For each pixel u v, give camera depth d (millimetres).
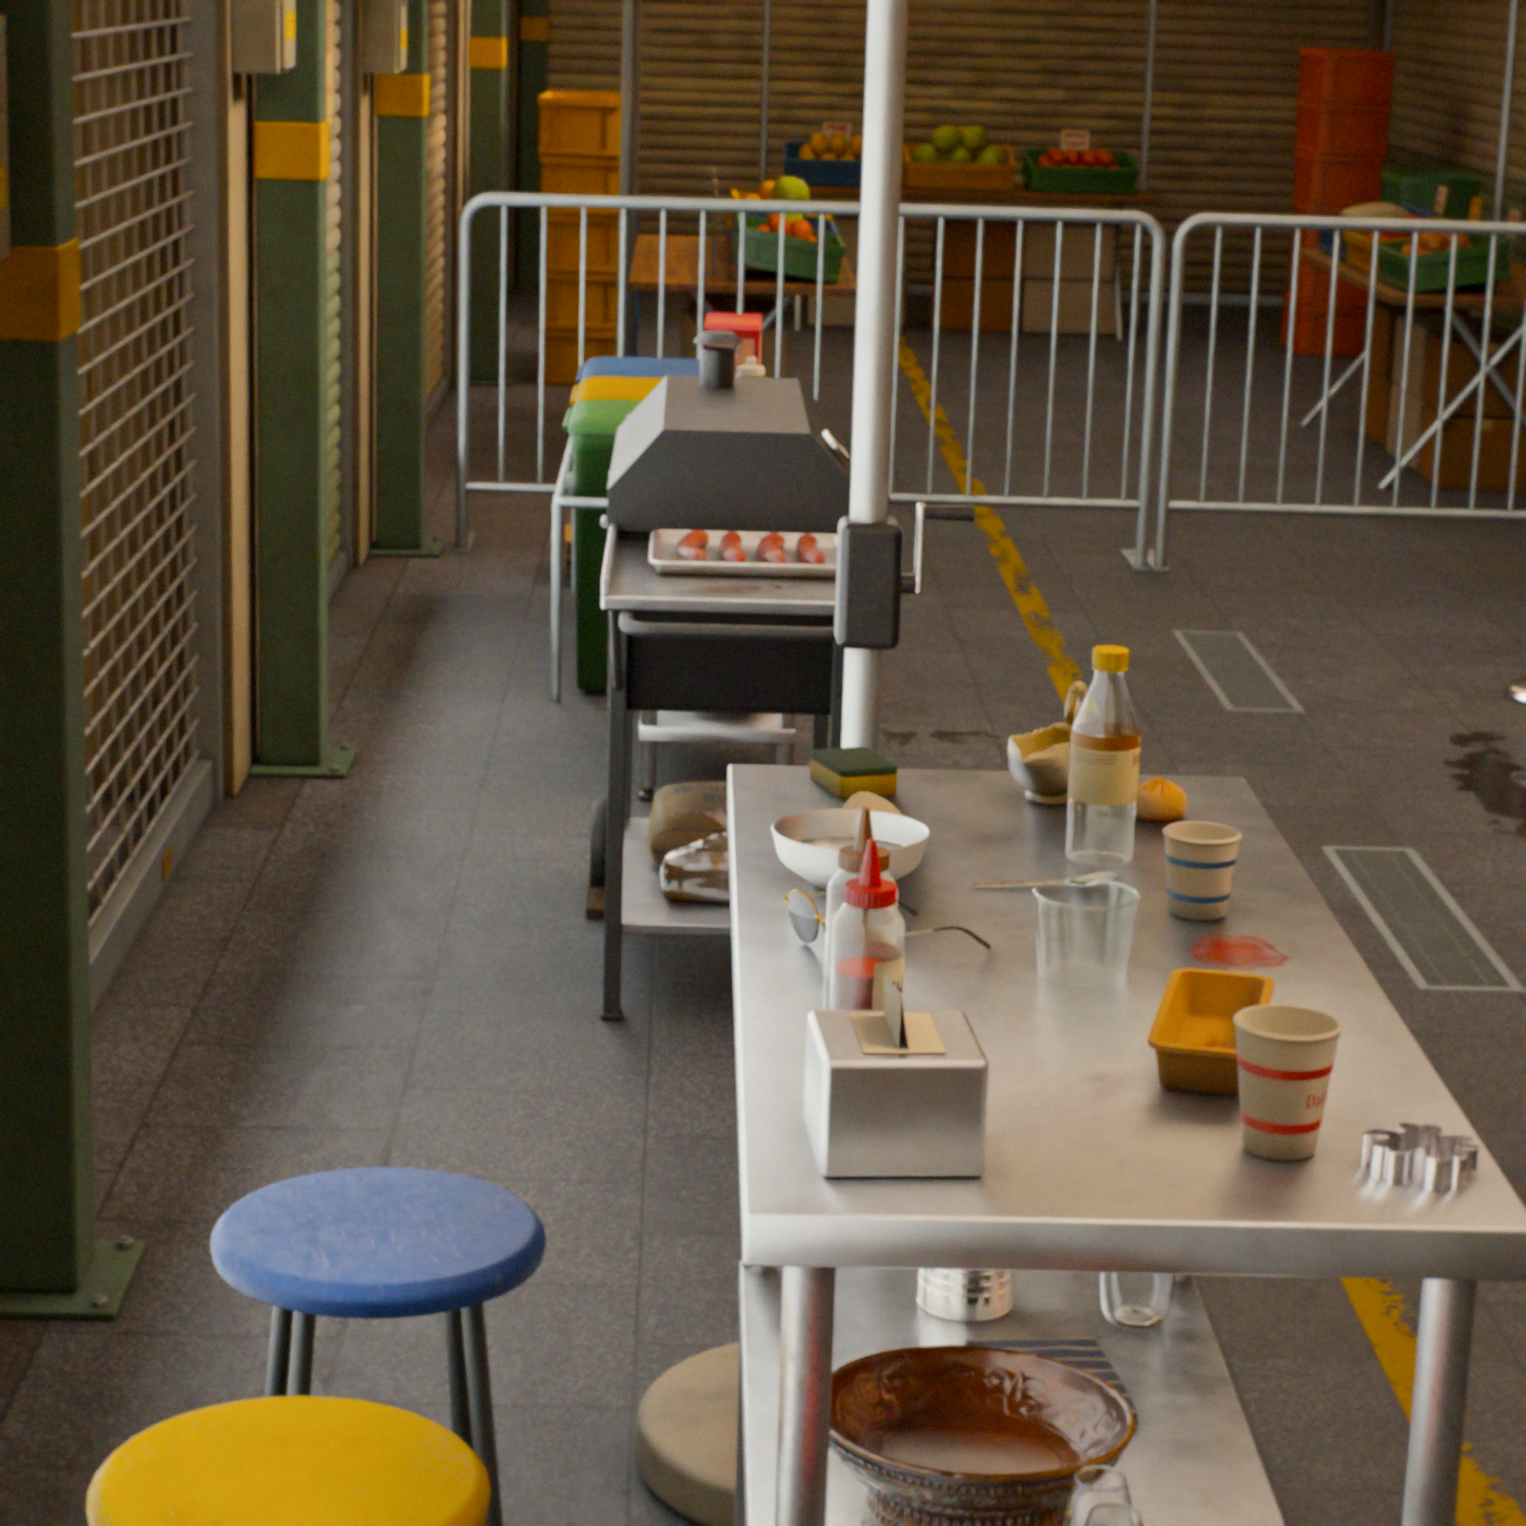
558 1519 3948
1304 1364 4452
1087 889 3119
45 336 4203
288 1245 2992
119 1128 5189
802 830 3164
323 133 7129
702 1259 4745
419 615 9190
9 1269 4512
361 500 9833
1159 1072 2570
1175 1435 3258
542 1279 4656
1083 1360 3390
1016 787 3493
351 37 9448
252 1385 4285
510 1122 5270
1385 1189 2376
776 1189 2340
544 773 7488
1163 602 9714
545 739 7808
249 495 7302
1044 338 16350
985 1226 2301
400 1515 2486
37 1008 4422
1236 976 2735
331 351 9422
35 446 4240
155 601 6459
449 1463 2572
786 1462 2379
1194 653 9006
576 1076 5494
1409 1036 2719
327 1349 4402
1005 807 3410
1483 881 6844
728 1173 5081
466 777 7430
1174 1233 2305
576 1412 4237
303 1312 2917
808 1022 2441
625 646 5627
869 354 3763
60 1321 4463
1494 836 7203
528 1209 3092
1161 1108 2530
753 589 5211
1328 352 10076
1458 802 7488
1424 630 9425
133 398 6975
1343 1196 2360
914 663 8771
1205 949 2941
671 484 5586
